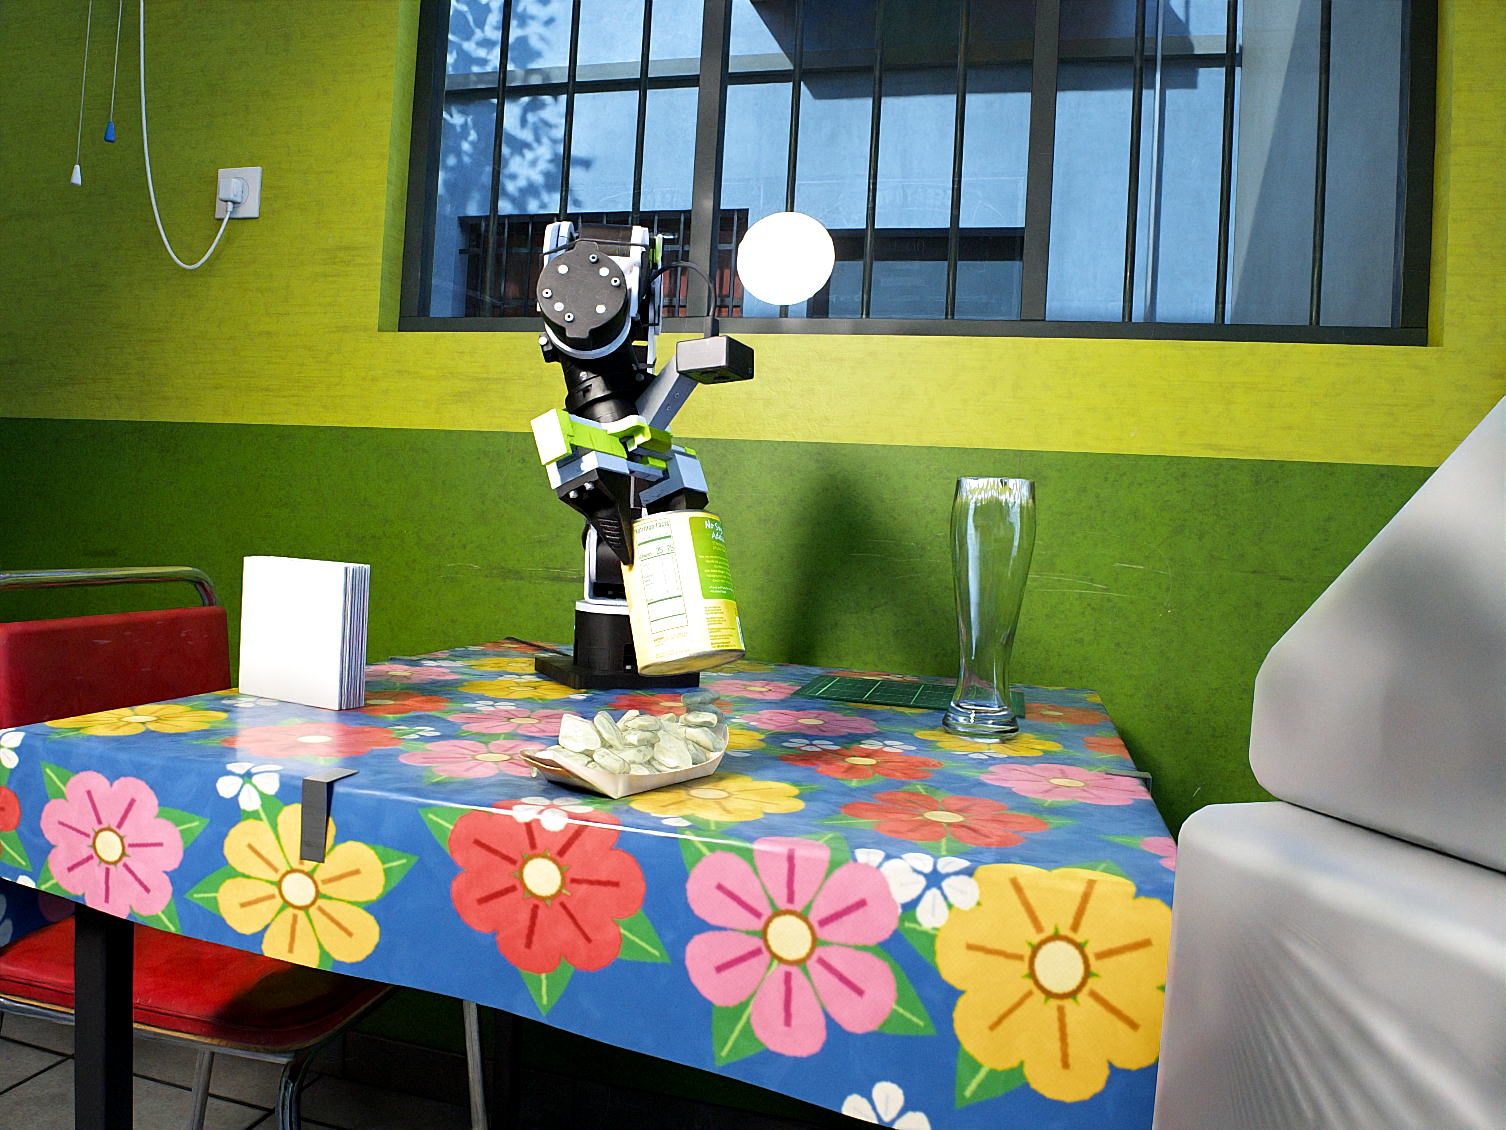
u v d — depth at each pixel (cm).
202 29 173.7
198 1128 140.2
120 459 177.9
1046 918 54.6
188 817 67.8
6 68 184.8
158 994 97.2
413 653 163.8
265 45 170.5
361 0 166.0
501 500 160.0
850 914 57.1
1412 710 15.0
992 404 142.1
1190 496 135.9
